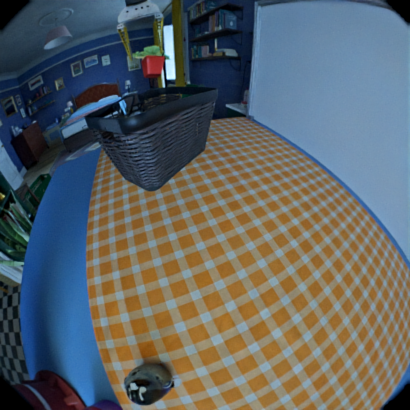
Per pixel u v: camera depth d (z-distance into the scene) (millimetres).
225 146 672
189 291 290
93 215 416
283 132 775
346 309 224
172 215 420
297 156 641
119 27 193
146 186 461
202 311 263
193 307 268
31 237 338
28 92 1807
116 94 3607
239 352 205
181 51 1762
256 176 532
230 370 180
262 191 482
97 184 514
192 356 201
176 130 405
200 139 558
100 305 250
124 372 160
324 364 152
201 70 2010
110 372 152
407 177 243
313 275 297
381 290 224
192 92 539
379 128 298
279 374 162
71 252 327
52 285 253
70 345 167
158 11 182
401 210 286
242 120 925
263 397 130
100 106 2823
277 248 352
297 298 267
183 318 252
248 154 630
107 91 3388
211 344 218
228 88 1715
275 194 474
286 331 223
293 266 318
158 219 411
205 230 389
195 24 1464
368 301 219
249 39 1024
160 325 240
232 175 533
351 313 214
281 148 683
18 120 1800
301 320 233
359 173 445
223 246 360
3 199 553
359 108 341
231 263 332
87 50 2173
